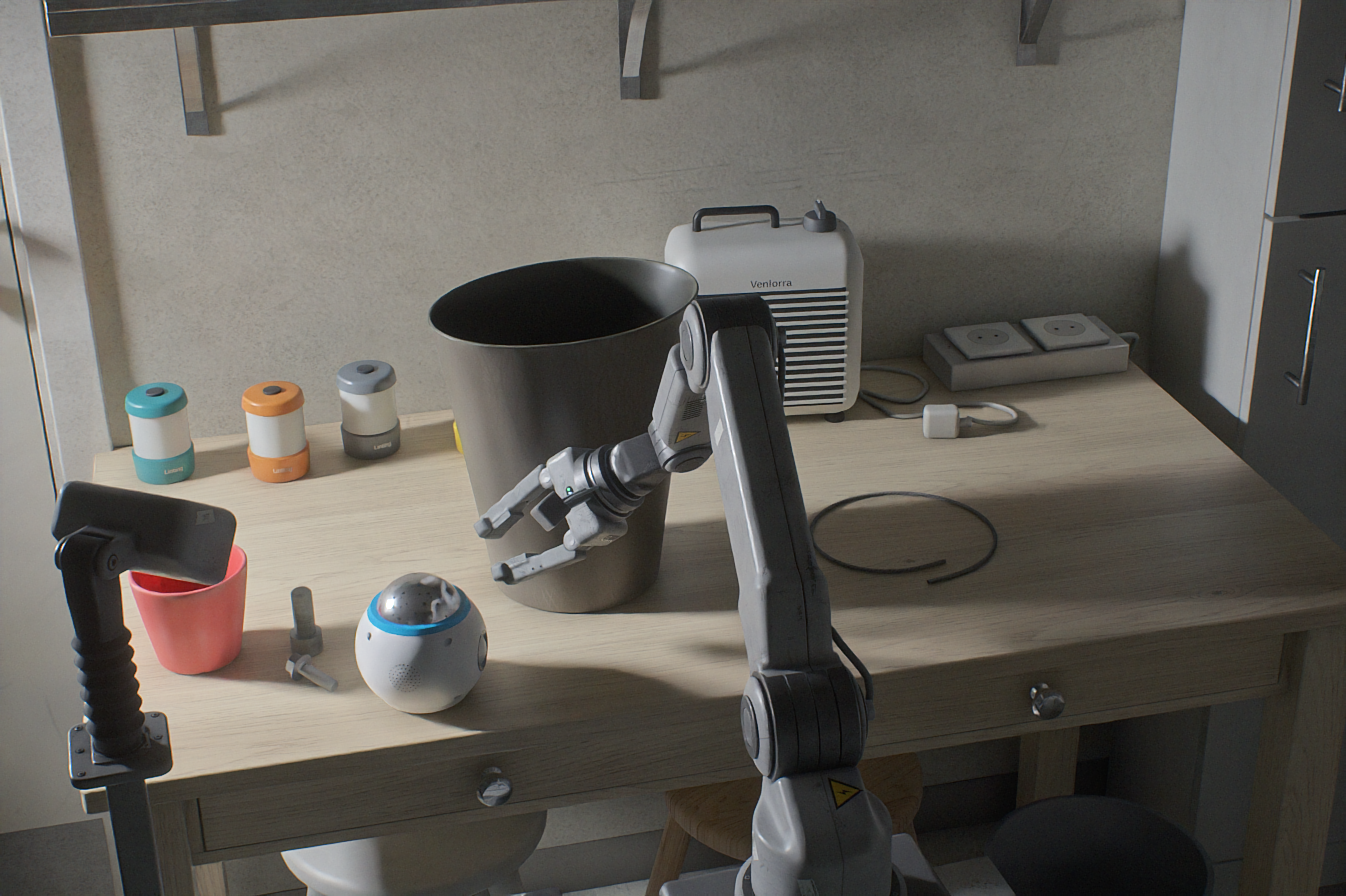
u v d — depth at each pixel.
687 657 1.864
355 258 2.257
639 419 1.862
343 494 2.170
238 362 2.278
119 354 2.240
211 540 1.186
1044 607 1.936
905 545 2.050
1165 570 1.997
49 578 2.337
